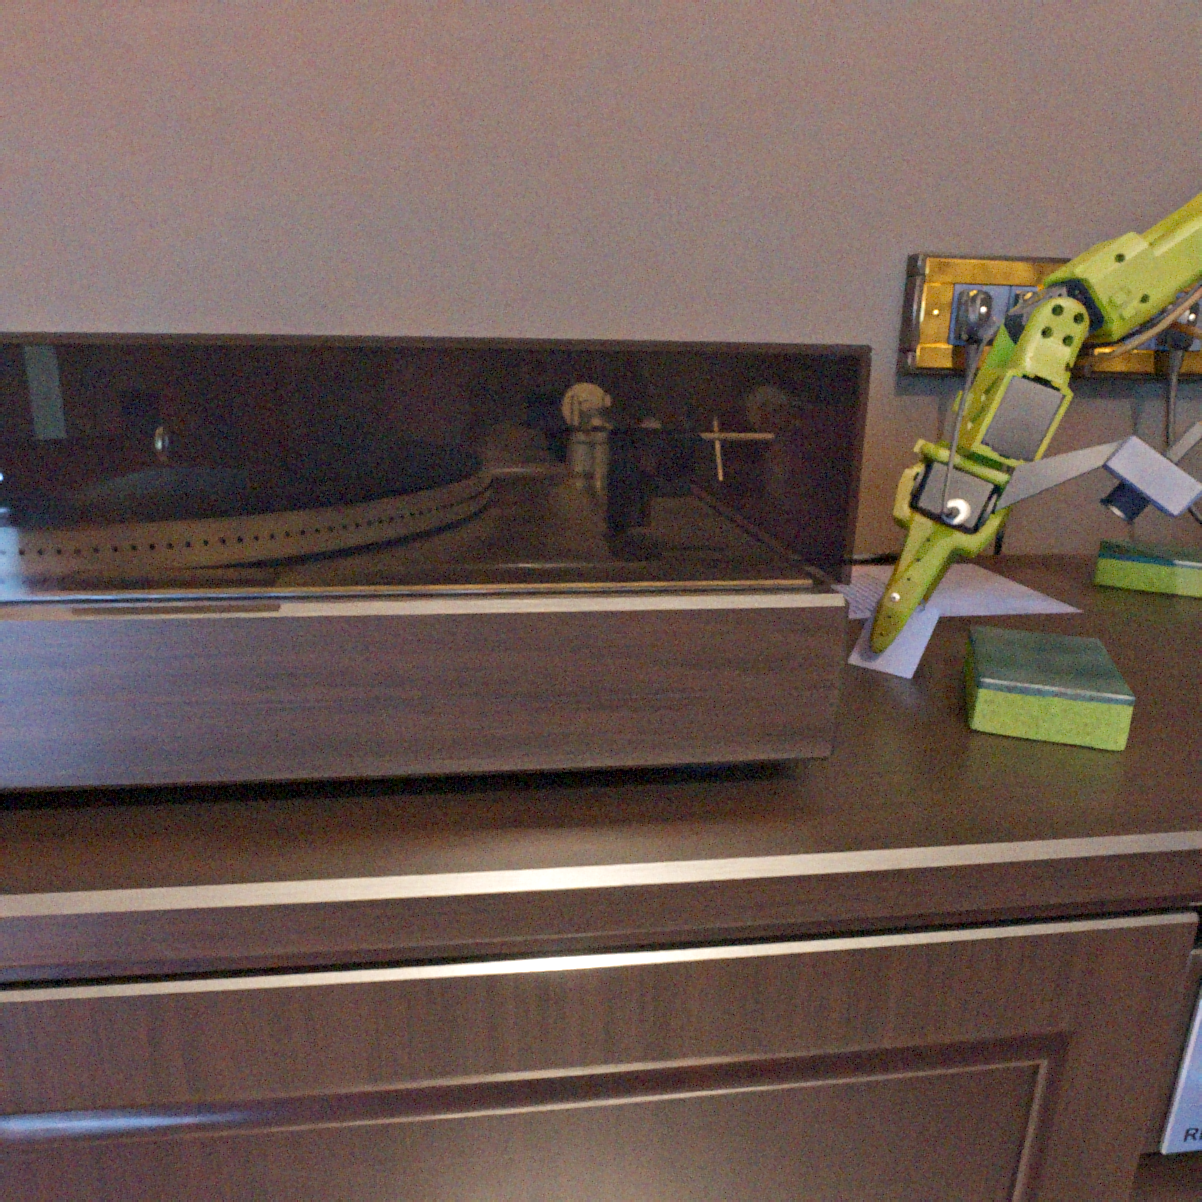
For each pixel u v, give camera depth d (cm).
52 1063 26.6
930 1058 30.4
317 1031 27.4
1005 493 38.9
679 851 27.2
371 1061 28.0
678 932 27.8
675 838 27.9
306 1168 28.7
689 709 29.2
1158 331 37.9
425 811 29.3
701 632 28.5
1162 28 65.9
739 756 29.9
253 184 61.5
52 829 27.7
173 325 63.4
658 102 63.2
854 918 28.5
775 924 28.1
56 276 61.6
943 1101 31.2
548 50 61.4
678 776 32.0
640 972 28.3
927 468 41.2
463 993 27.7
